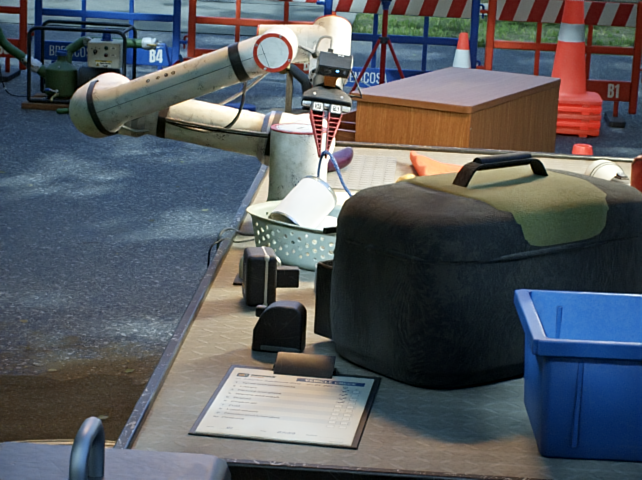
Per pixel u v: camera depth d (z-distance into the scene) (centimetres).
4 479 117.3
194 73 355.8
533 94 609.3
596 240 276.1
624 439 237.2
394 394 262.2
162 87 356.9
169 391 258.8
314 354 280.1
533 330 237.2
